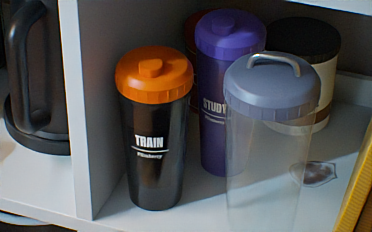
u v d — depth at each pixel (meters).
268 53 0.916
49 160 1.149
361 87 1.238
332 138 1.193
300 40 1.146
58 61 1.092
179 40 1.226
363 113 1.241
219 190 1.105
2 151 1.163
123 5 0.998
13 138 1.181
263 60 0.943
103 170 1.052
